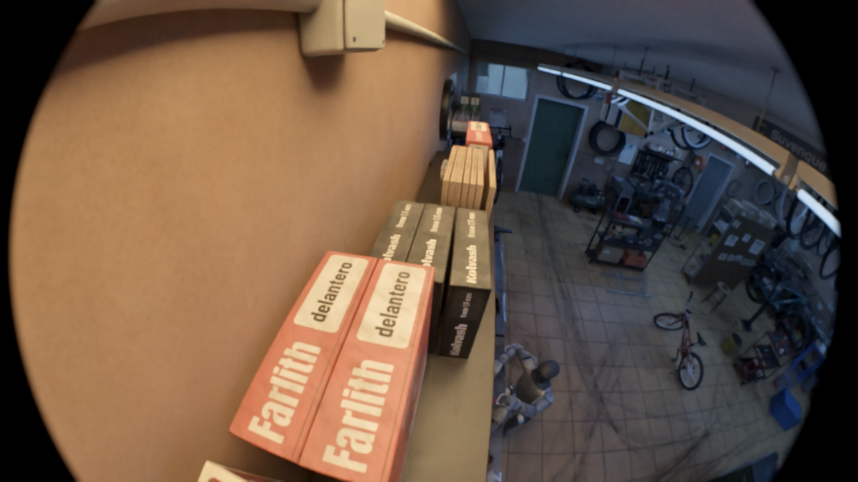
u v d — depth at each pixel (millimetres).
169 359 108
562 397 2407
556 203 5456
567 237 4530
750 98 807
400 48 429
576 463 1868
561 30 1532
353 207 374
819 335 1445
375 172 441
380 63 356
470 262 346
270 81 158
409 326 219
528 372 1531
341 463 135
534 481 1791
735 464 1301
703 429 1798
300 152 222
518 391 1622
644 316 3178
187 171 112
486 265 343
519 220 4845
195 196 121
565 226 4796
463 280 322
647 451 1808
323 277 255
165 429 96
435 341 420
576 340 2941
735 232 2762
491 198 450
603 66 3565
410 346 204
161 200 99
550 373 1328
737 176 3814
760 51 284
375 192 460
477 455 310
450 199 466
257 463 184
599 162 4811
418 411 360
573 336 2984
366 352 198
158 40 66
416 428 340
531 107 4469
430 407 365
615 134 4353
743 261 3004
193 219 123
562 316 3219
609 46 1572
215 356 147
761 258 3590
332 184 298
